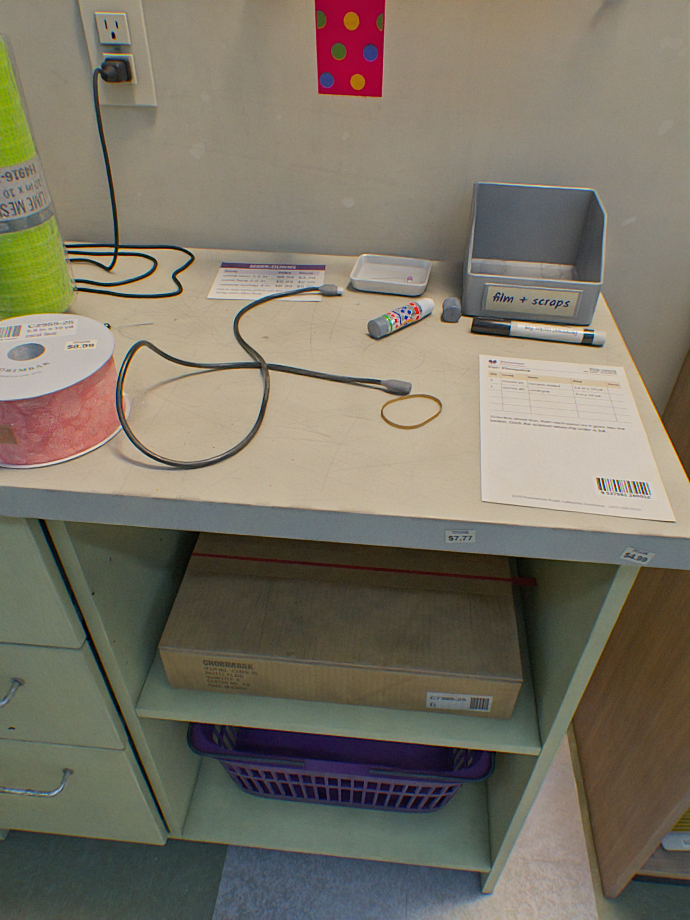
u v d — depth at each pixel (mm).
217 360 636
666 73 692
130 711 780
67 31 719
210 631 757
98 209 844
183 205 830
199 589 804
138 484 495
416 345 665
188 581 813
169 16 701
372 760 1107
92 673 701
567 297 680
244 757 893
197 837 1016
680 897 1055
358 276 775
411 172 779
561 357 651
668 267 823
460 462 522
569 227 779
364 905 1039
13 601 624
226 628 761
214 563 836
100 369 509
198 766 1088
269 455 525
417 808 1023
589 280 721
